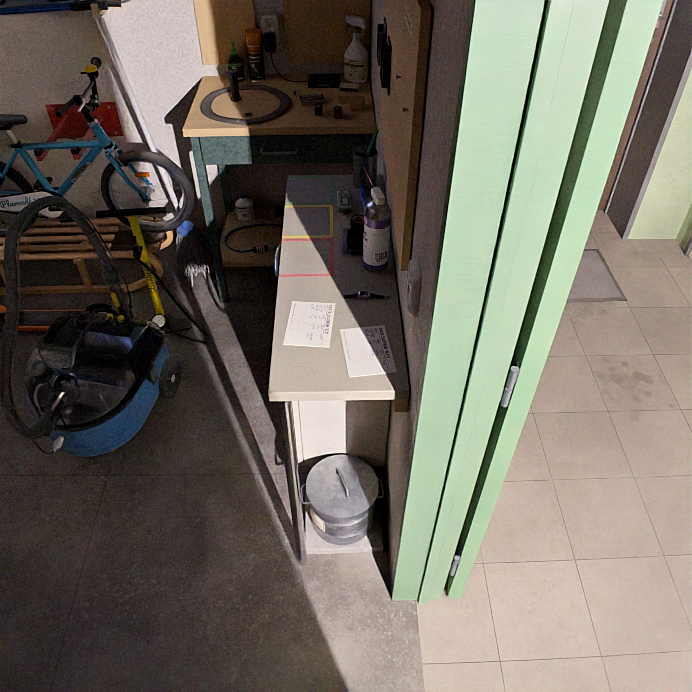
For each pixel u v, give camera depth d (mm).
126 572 1888
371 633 1759
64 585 1856
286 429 1385
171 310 2749
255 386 2431
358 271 1556
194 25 2349
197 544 1957
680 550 1926
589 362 2514
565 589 1844
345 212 1719
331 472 1866
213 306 2767
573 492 2084
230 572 1891
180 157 2761
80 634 1751
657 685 1641
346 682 1664
